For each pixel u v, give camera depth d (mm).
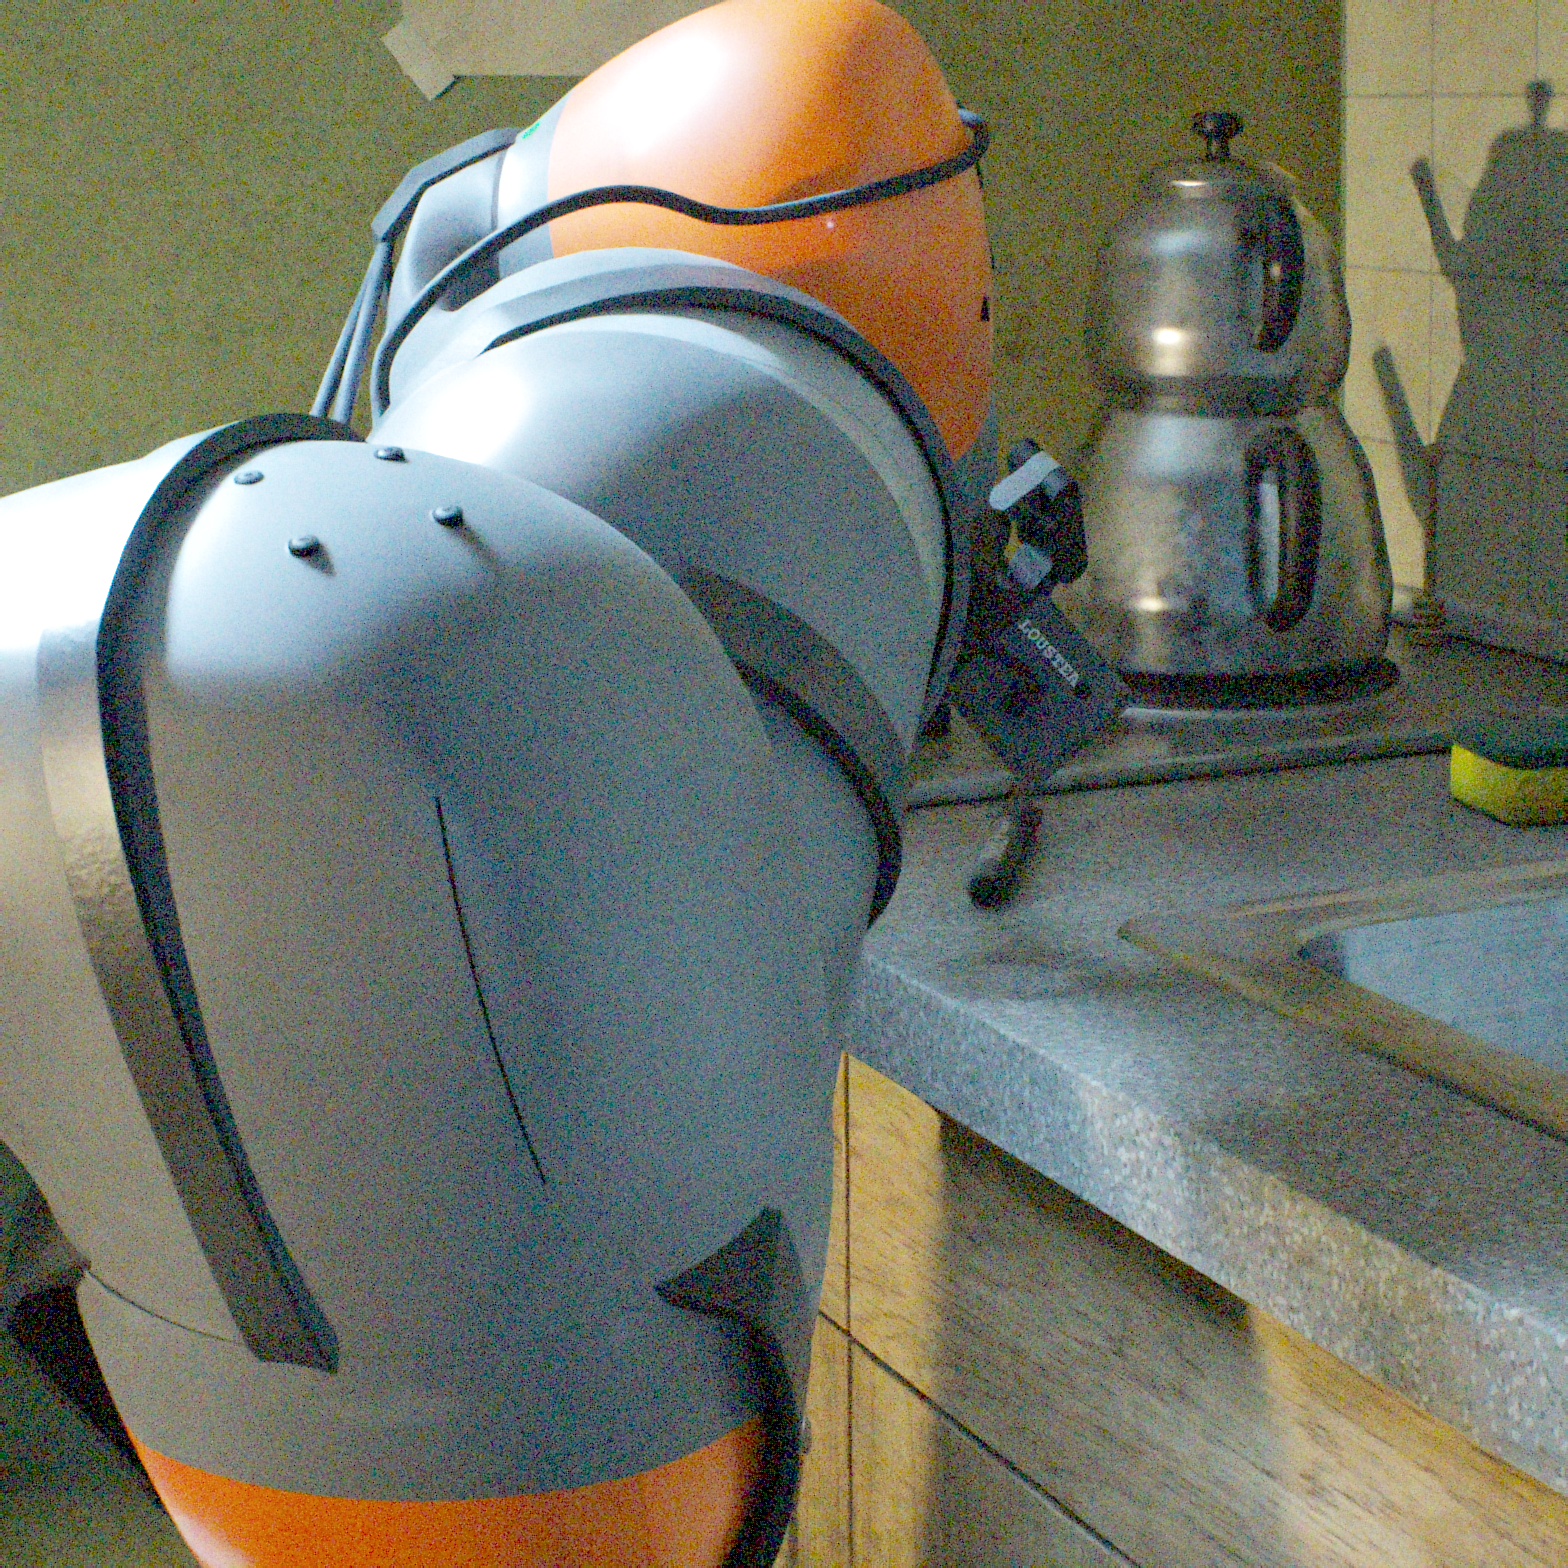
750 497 639
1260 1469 957
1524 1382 754
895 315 814
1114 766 1371
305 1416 488
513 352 664
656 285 680
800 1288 515
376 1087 462
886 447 686
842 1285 1253
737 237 799
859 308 808
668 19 1684
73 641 464
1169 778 1384
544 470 633
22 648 473
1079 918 1148
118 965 464
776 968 498
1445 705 1491
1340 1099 928
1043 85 1782
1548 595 1706
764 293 683
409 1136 464
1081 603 1499
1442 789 1360
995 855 1180
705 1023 481
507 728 461
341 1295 475
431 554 474
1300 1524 937
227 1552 522
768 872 498
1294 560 1409
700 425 643
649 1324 491
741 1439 523
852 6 823
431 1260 472
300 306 1636
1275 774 1397
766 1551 552
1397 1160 872
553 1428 491
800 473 651
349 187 1635
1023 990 1053
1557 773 1284
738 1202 497
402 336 720
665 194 773
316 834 455
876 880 660
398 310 810
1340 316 1489
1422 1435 871
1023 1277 1100
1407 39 1774
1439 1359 789
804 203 790
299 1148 466
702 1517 523
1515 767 1283
